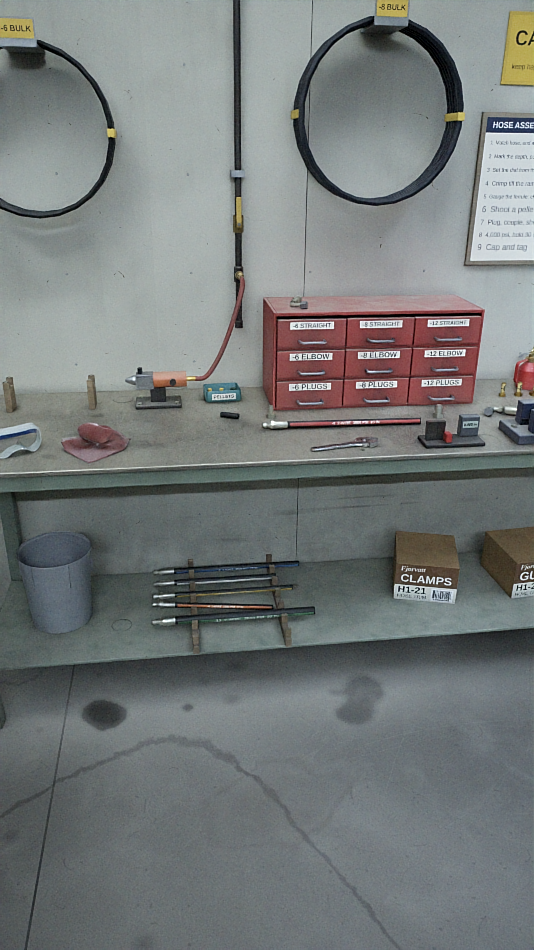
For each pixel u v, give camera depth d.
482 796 2.048
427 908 1.744
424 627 2.441
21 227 2.271
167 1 2.077
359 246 2.442
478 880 1.812
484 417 2.311
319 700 2.397
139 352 2.487
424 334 2.306
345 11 2.149
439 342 2.325
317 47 2.178
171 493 2.726
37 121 2.156
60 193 2.246
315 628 2.429
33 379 2.475
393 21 2.036
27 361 2.447
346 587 2.658
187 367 2.533
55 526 2.716
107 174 2.192
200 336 2.493
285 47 2.166
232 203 2.328
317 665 2.559
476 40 2.231
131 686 2.448
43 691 2.421
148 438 2.110
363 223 2.412
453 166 2.376
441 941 1.671
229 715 2.329
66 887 1.782
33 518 2.690
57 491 2.658
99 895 1.764
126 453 2.005
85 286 2.372
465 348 2.345
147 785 2.070
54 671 2.513
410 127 2.308
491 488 2.915
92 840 1.904
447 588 2.546
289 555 2.914
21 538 2.657
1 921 1.702
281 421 2.183
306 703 2.383
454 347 2.341
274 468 2.010
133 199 2.283
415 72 2.244
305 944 1.661
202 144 2.245
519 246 2.504
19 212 2.143
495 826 1.958
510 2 2.200
